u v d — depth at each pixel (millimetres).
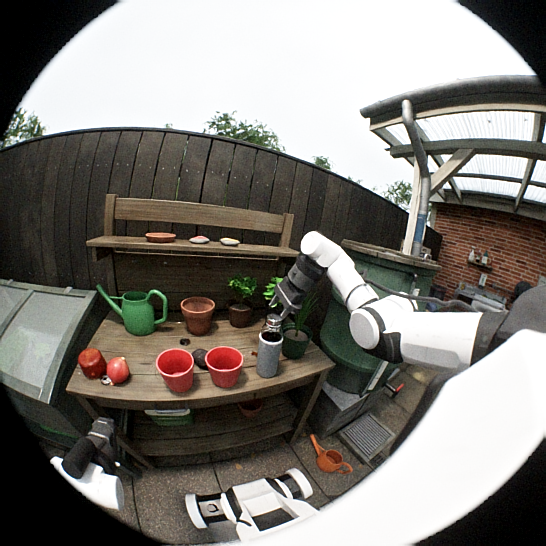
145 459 316
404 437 77
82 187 447
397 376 1422
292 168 959
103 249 464
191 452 445
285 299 520
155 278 680
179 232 773
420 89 553
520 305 77
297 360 604
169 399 320
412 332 210
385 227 1522
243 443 579
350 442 727
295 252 820
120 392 263
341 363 788
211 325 720
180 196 730
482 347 104
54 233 400
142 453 321
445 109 543
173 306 749
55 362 172
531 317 55
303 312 592
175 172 683
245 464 569
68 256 473
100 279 601
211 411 727
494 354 50
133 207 560
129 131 495
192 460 499
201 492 318
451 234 2444
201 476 417
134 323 488
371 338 258
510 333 68
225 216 771
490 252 1764
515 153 368
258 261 908
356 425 863
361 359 733
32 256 310
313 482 483
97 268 584
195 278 775
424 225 993
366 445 698
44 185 289
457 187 1658
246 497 173
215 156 751
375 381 719
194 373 443
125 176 563
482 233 1892
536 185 514
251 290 740
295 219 1058
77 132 322
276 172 923
